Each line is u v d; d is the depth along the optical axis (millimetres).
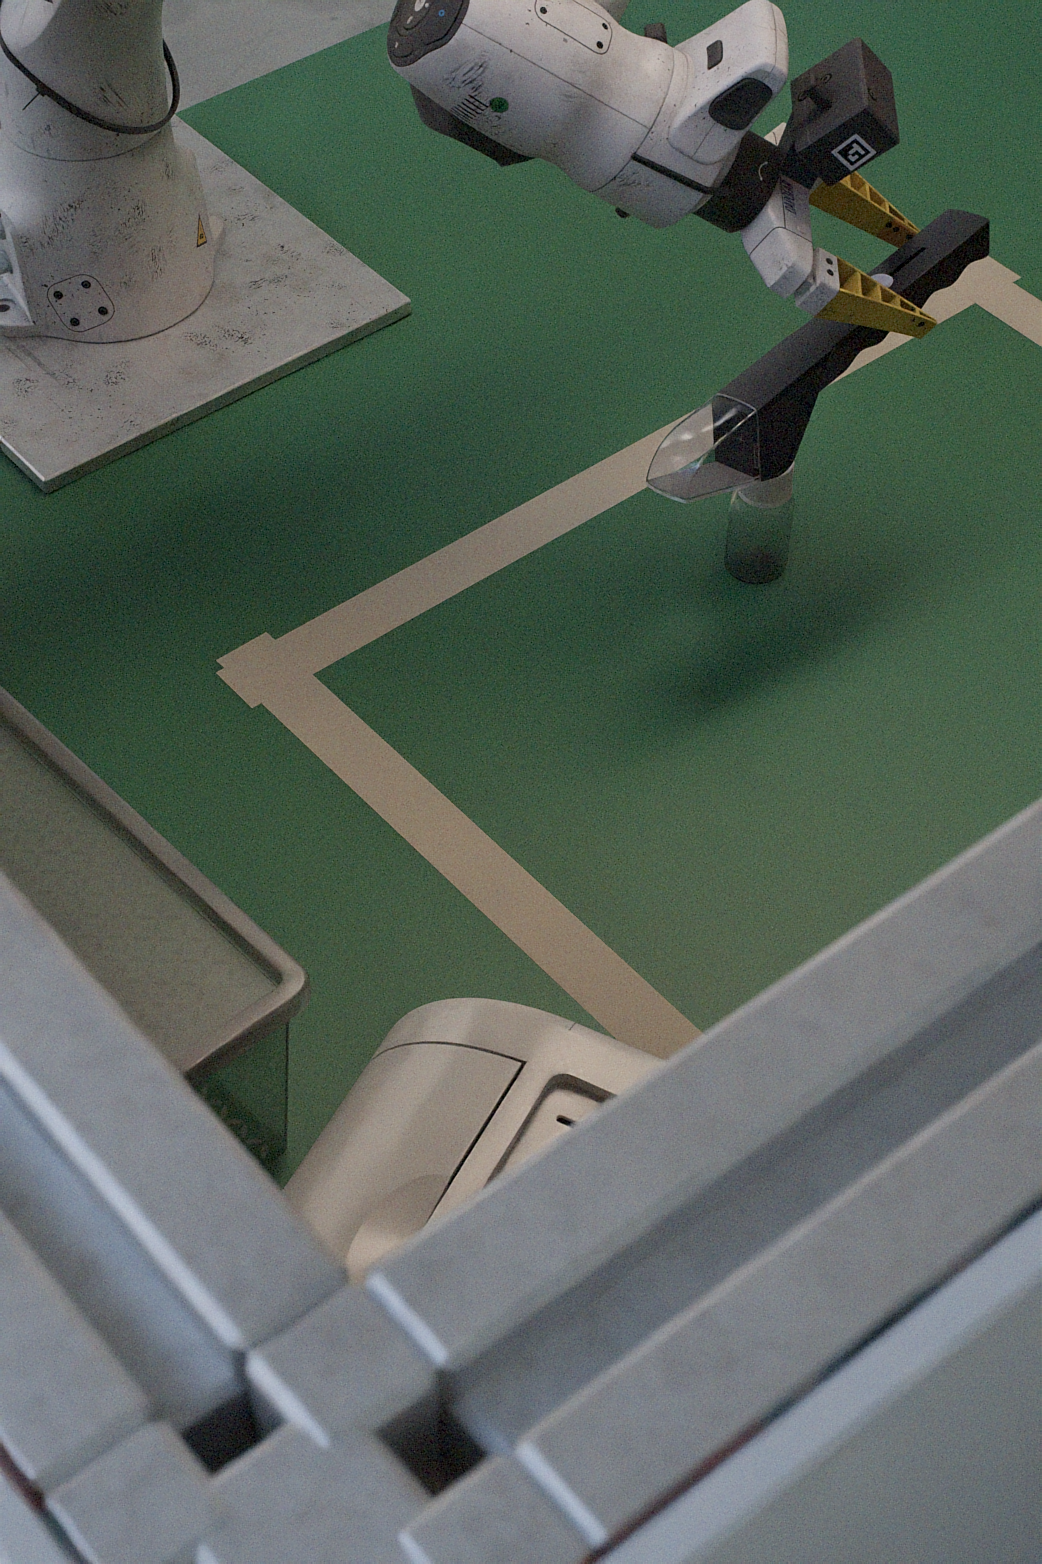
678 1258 256
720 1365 238
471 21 1174
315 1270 245
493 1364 246
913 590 1466
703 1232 258
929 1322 242
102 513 1511
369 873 1321
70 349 1595
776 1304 243
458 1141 969
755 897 1310
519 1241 248
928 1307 243
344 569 1478
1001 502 1518
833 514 1511
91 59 1443
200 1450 251
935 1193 251
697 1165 254
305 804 1353
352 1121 1008
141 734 1388
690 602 1459
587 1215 250
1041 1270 246
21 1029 265
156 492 1523
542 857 1328
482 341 1623
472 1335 241
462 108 1209
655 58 1217
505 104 1197
